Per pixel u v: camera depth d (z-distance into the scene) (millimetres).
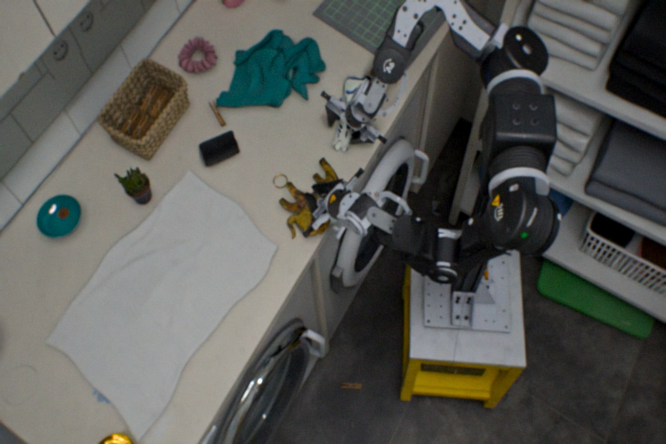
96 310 1366
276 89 1538
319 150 1514
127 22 1528
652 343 2219
